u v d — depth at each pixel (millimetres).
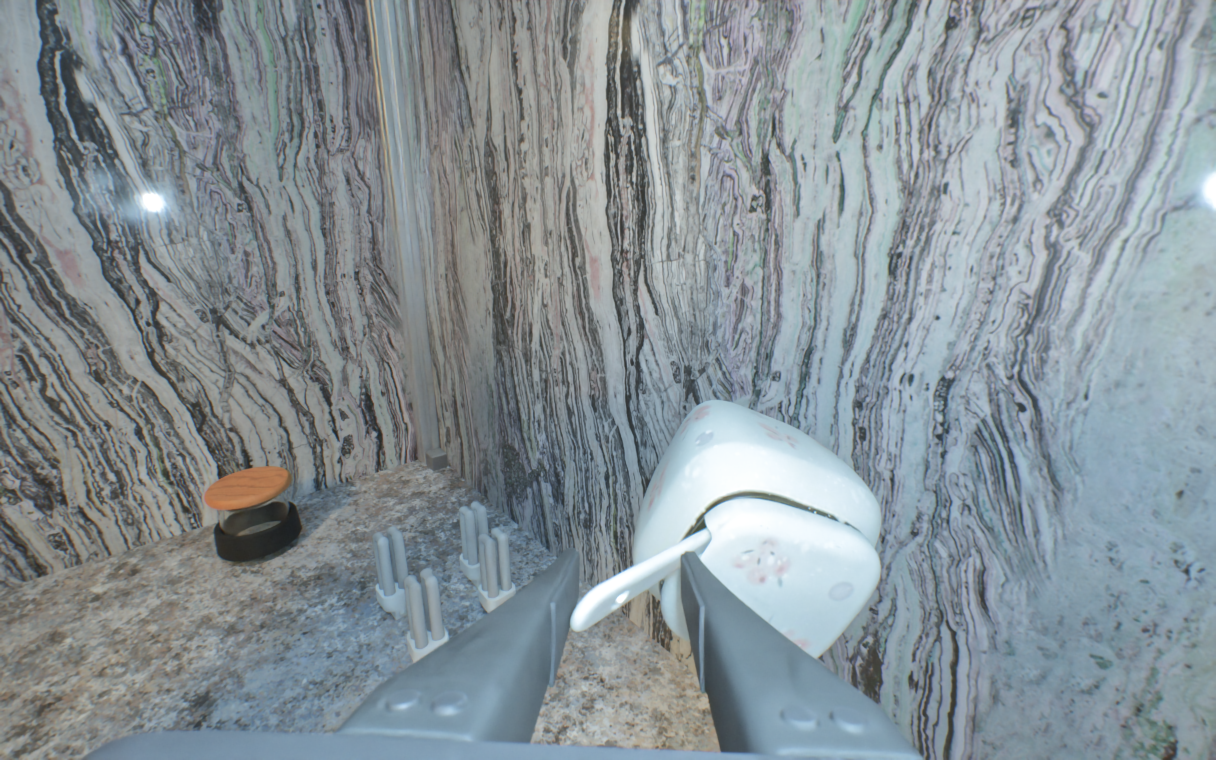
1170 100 199
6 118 521
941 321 273
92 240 580
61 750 415
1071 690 260
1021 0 226
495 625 96
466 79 594
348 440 814
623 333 469
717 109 351
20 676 481
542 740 423
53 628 536
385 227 782
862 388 311
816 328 326
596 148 450
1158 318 212
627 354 470
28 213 544
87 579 608
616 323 473
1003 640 279
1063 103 222
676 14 361
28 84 525
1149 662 235
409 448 885
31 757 409
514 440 673
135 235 602
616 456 512
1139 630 235
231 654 505
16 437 574
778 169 326
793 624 181
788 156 319
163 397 651
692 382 416
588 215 475
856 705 69
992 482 269
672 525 191
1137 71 204
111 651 508
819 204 310
